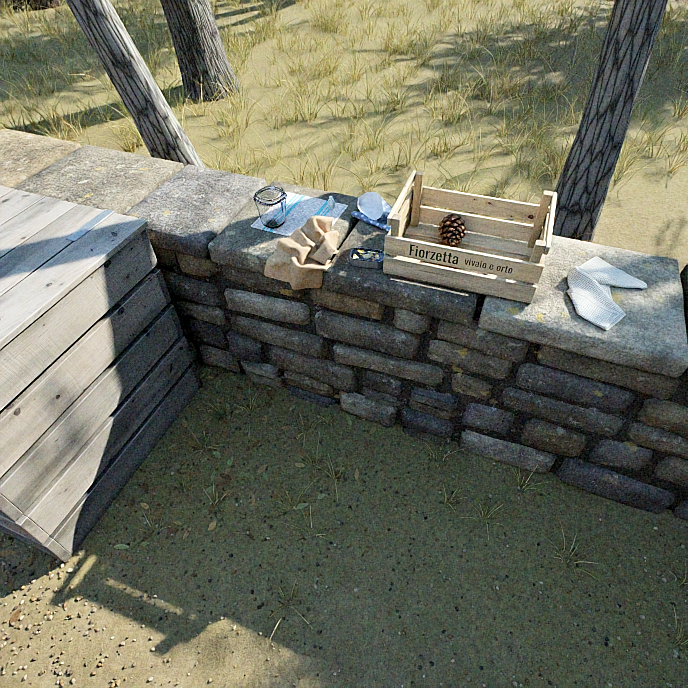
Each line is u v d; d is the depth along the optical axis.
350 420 1.942
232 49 4.795
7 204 1.570
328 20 5.655
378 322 1.571
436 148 3.432
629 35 1.895
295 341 1.750
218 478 1.776
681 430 1.362
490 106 3.883
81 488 1.551
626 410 1.433
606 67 2.012
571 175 2.401
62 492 1.478
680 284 1.381
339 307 1.545
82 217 1.511
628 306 1.322
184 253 1.629
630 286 1.364
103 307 1.434
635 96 2.084
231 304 1.759
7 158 1.975
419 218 1.580
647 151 3.322
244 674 1.363
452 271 1.328
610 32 1.944
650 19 1.848
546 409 1.520
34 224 1.488
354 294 1.457
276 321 1.767
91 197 1.754
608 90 2.057
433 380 1.628
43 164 1.939
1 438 1.230
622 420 1.464
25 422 1.285
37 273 1.322
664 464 1.516
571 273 1.374
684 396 1.321
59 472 1.471
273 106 4.041
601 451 1.566
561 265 1.448
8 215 1.525
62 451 1.434
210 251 1.561
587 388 1.405
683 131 3.534
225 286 1.738
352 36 5.232
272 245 1.538
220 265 1.670
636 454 1.518
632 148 3.441
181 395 1.948
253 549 1.597
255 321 1.802
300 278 1.451
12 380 1.215
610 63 1.989
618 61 1.971
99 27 2.361
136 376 1.657
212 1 6.159
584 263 1.439
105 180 1.838
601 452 1.569
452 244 1.444
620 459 1.562
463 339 1.437
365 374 1.768
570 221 2.559
